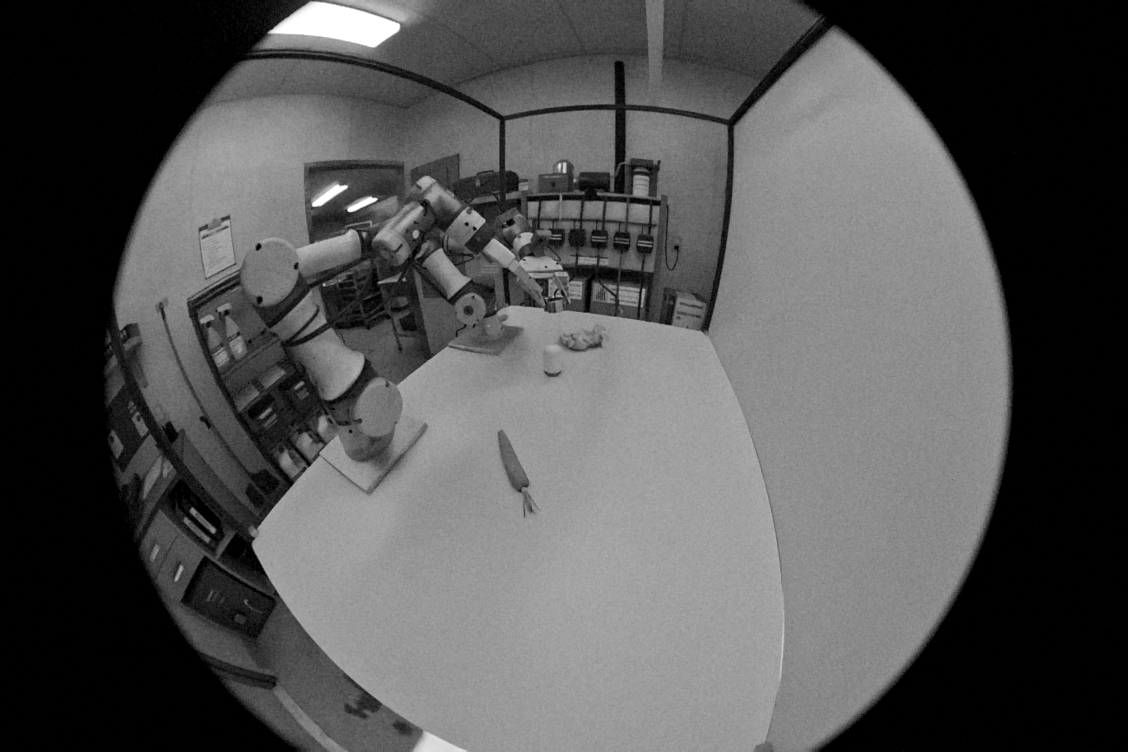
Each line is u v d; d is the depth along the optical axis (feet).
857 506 0.460
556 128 3.769
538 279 4.482
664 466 1.463
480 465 1.473
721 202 3.745
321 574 0.704
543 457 1.543
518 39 1.810
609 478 1.410
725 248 2.540
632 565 0.972
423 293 7.046
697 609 0.736
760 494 1.198
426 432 1.679
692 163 3.485
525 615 0.781
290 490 1.056
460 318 2.218
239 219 1.452
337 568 0.770
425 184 0.963
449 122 3.954
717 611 0.701
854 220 0.493
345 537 0.934
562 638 0.696
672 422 1.792
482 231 1.222
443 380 2.228
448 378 2.256
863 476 0.480
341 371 0.856
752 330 1.844
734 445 1.562
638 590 0.864
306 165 2.289
